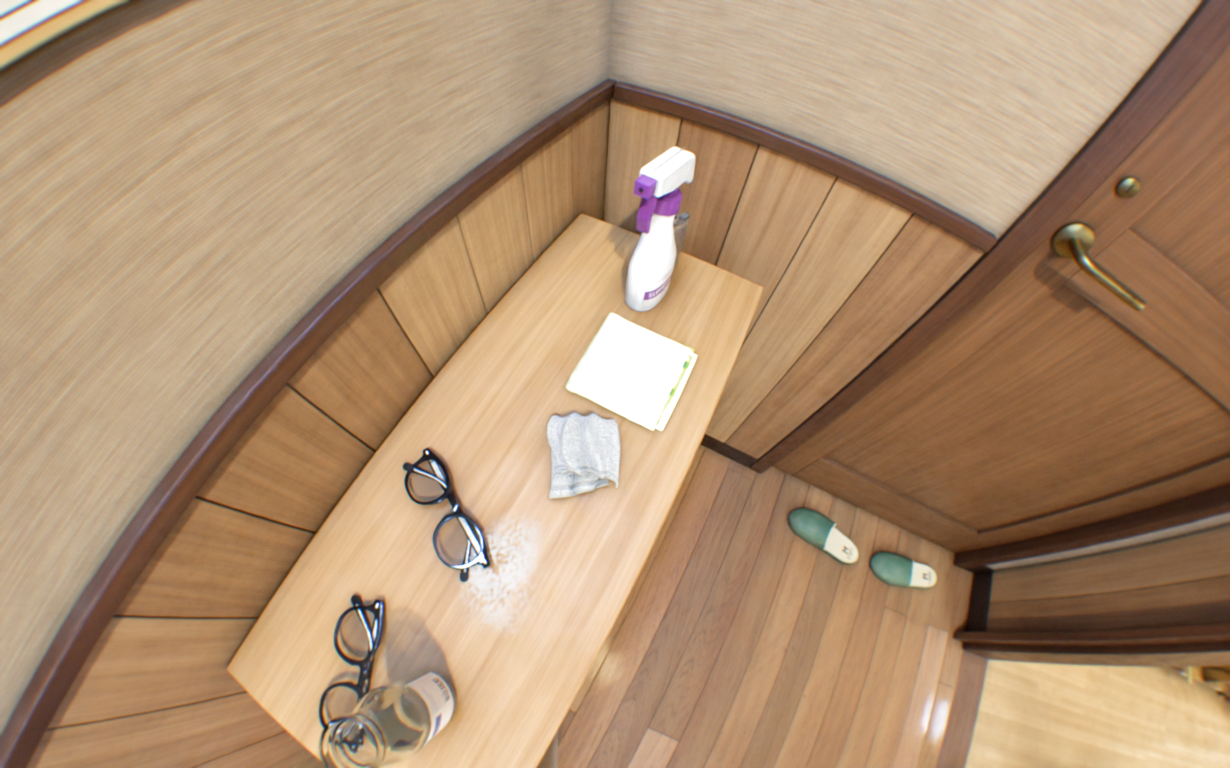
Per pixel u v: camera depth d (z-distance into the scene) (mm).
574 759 796
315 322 256
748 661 937
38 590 118
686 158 353
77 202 104
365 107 224
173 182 142
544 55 353
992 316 495
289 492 299
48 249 99
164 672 205
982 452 724
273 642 288
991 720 822
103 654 155
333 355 294
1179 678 794
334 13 169
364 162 247
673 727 847
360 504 364
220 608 253
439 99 275
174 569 205
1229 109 161
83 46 79
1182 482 447
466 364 453
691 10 370
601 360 459
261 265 211
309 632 298
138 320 151
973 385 618
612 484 397
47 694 112
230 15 124
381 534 353
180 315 173
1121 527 582
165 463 189
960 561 1050
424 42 233
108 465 153
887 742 816
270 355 239
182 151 139
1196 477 421
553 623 329
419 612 322
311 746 249
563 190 522
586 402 440
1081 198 295
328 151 217
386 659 297
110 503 158
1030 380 540
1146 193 264
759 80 404
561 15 338
